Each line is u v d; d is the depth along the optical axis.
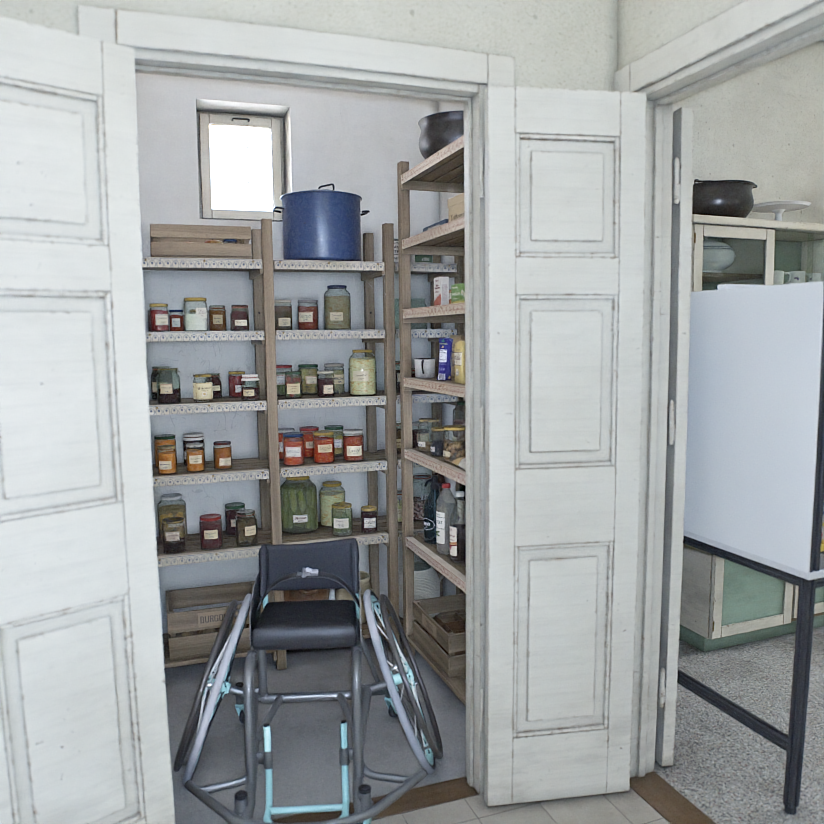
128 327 1.645
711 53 1.732
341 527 3.108
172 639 2.903
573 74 2.050
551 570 2.069
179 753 2.062
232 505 3.145
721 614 3.085
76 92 1.528
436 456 2.862
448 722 2.615
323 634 2.137
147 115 2.958
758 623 3.165
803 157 3.664
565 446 2.034
